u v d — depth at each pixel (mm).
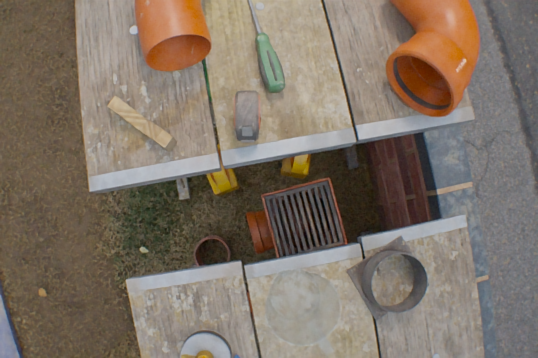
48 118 1512
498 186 1461
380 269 784
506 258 1423
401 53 612
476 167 1472
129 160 695
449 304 772
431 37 605
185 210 1449
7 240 1450
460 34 605
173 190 1461
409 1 641
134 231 1453
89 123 704
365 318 771
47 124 1509
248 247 1444
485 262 912
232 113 704
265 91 709
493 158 1476
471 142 1485
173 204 1465
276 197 1213
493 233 1437
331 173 1471
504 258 1424
